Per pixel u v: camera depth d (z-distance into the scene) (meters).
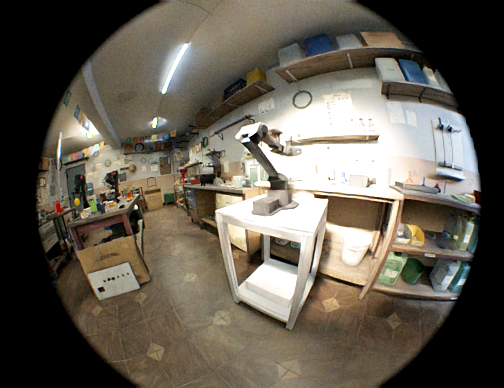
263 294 0.722
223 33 0.577
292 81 1.131
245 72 1.385
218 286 0.984
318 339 0.447
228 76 1.442
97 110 0.642
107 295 0.447
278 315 0.589
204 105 2.293
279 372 0.274
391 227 0.498
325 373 0.202
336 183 0.797
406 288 0.434
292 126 1.347
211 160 2.728
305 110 1.185
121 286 0.607
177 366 0.225
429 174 0.457
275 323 0.627
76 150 1.131
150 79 0.934
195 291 0.891
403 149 0.618
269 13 0.331
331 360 0.275
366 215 0.998
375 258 0.930
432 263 0.404
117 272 0.631
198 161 3.014
